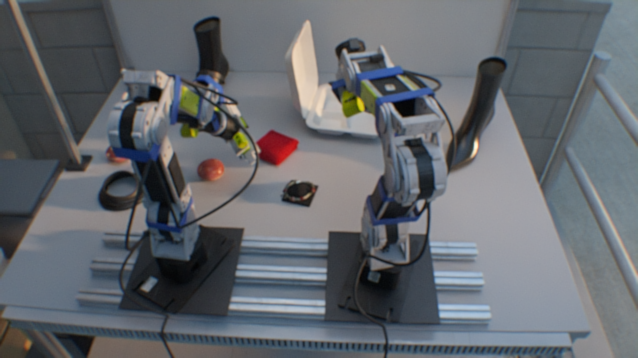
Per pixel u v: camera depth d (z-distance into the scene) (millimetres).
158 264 985
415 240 1060
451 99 1528
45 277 1047
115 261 1043
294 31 1544
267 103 1519
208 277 1006
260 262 1078
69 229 1149
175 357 1435
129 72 753
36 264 1072
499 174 1276
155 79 753
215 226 1155
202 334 954
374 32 1532
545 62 1669
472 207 1191
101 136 1411
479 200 1208
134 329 960
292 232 1140
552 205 2180
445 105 1504
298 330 960
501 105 1504
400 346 946
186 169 1302
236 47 1595
